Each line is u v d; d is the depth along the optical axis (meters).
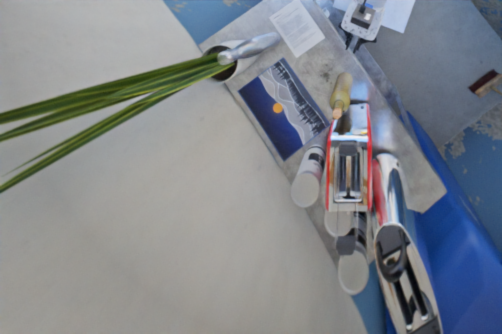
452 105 1.553
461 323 0.661
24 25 0.468
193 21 0.786
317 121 0.707
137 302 0.388
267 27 0.724
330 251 0.692
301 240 0.645
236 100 0.723
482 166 1.260
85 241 0.378
